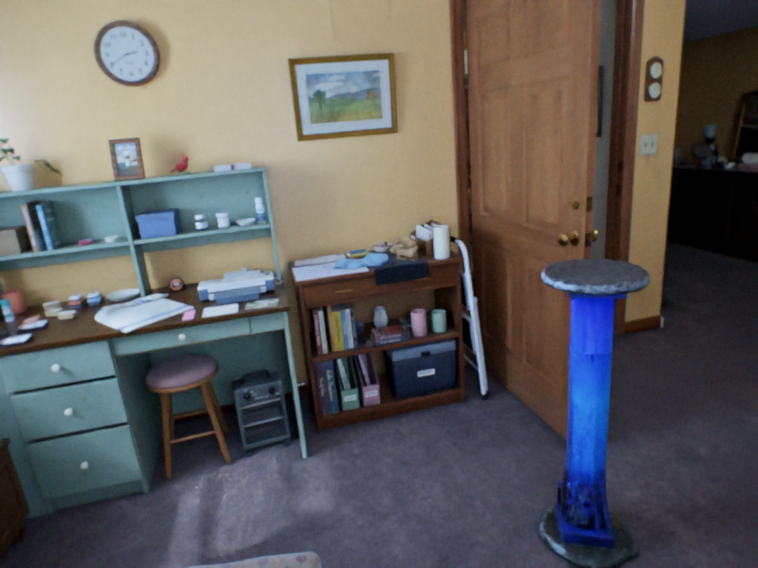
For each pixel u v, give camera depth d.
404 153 2.704
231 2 2.329
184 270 2.591
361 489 2.129
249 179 2.514
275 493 2.150
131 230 2.321
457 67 2.639
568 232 2.051
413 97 2.639
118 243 2.300
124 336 1.997
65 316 2.178
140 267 2.383
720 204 4.852
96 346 1.992
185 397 2.703
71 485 2.114
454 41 2.596
